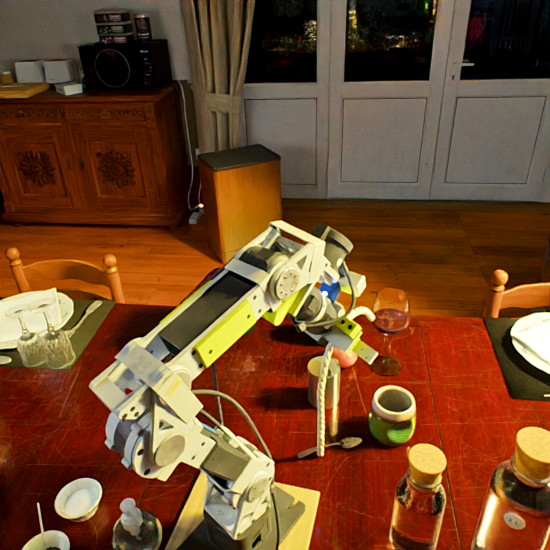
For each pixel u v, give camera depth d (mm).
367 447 986
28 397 1145
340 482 921
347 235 3472
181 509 887
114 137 3331
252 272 606
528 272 2957
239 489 705
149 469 568
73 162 3474
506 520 686
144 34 3168
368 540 824
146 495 914
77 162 3470
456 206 3806
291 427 1037
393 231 3496
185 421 572
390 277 2972
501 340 1247
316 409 1078
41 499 916
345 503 884
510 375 1139
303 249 622
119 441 564
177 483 933
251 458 702
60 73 3443
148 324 1371
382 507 874
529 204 3783
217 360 1229
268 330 1325
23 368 1233
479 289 2823
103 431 1049
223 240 3090
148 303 2838
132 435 551
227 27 3321
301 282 639
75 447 1016
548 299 1381
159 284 3012
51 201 3655
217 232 3110
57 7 3444
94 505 862
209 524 778
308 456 973
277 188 3083
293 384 1146
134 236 3597
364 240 3396
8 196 3675
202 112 3505
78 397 1139
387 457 964
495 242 3295
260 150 3120
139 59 3143
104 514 884
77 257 3355
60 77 3455
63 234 3676
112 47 3129
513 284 2853
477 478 916
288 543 816
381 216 3718
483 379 1135
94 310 1436
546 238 3314
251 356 1237
